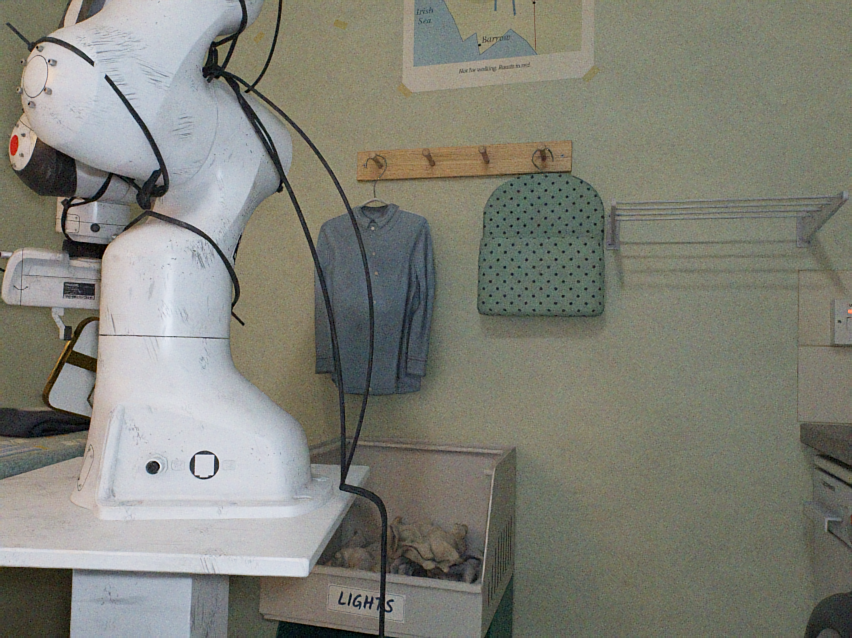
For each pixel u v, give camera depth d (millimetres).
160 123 540
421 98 1569
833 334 1301
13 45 1322
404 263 1508
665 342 1407
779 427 1344
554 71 1490
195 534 476
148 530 483
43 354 1404
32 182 752
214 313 585
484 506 1455
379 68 1600
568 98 1480
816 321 1332
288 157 678
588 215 1433
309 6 1655
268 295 1652
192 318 567
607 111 1457
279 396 1633
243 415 557
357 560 1335
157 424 539
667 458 1396
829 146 1341
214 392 560
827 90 1346
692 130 1410
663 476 1397
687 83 1416
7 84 1310
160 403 543
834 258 1330
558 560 1446
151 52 528
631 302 1428
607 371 1435
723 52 1400
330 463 1469
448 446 1467
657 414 1405
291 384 1626
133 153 541
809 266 1341
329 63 1634
